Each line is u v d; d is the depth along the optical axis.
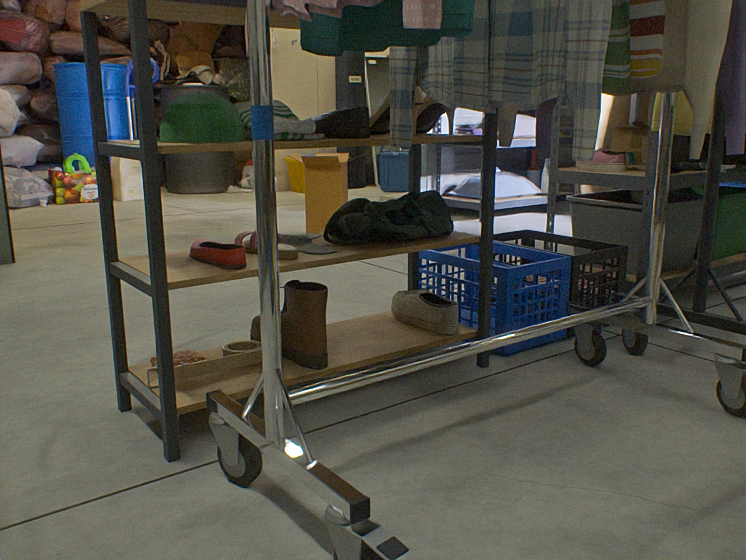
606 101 4.485
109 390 1.765
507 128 1.684
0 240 3.205
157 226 1.297
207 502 1.257
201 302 2.574
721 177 2.471
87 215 4.759
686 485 1.308
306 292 1.579
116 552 1.118
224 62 6.484
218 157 5.956
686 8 1.305
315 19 1.255
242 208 5.072
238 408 1.262
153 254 1.302
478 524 1.186
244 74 6.592
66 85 5.585
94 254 3.454
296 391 1.153
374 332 1.888
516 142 4.411
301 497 1.271
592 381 1.807
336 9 1.076
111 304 1.575
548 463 1.389
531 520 1.197
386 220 1.694
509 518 1.203
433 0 0.871
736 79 1.322
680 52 1.341
